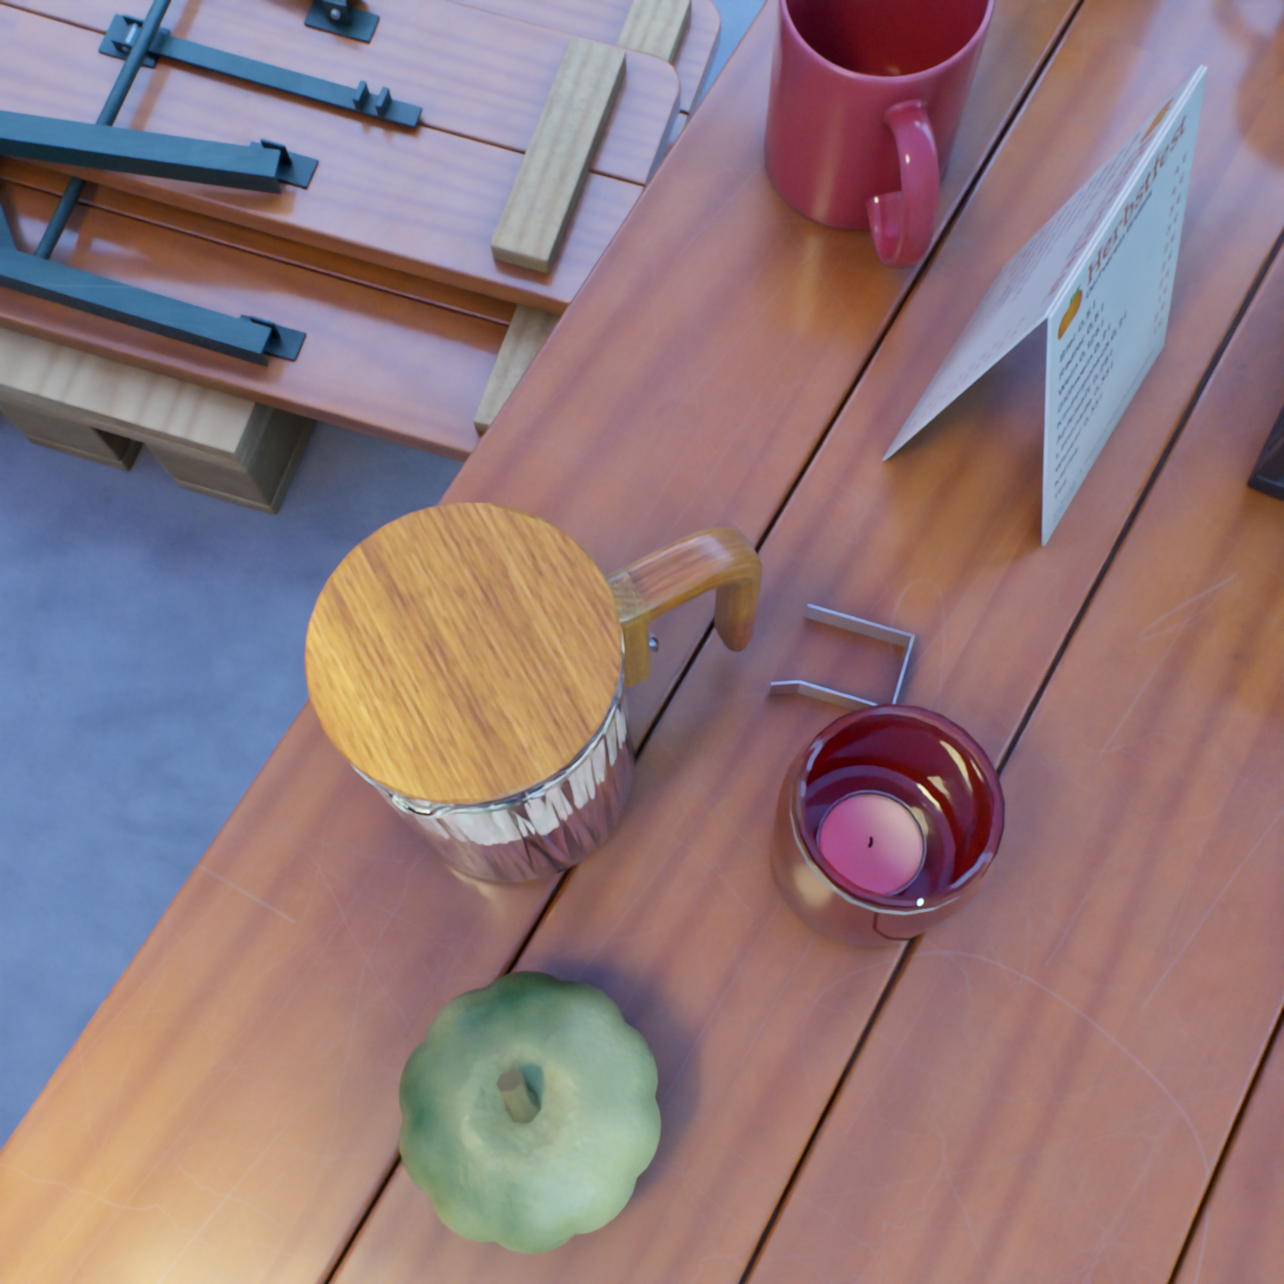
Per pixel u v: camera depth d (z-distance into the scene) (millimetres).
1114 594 608
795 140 624
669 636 607
